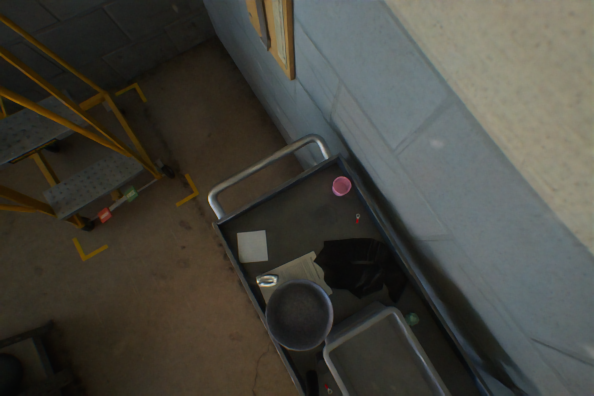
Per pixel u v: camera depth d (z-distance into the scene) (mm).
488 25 236
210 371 1373
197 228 1500
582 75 202
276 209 696
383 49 367
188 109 1625
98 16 1299
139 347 1395
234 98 1636
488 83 262
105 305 1432
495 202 337
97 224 1507
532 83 230
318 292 602
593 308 305
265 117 1613
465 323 645
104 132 1133
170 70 1671
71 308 1431
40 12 1193
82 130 967
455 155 354
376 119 488
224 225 690
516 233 335
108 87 1632
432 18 278
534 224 305
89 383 1370
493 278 433
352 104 543
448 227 469
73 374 1378
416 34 306
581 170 235
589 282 290
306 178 705
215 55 1688
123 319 1419
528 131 254
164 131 1602
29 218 1515
